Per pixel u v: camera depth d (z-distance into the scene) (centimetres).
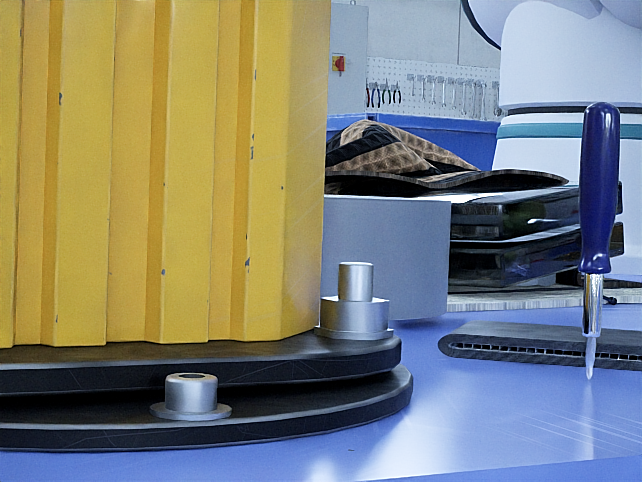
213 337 32.5
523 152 98.8
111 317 31.3
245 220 32.3
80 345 30.3
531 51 98.7
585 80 95.2
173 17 31.0
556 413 32.8
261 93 32.2
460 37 802.6
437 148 83.5
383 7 774.4
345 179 73.0
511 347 43.4
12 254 29.4
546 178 72.5
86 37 29.9
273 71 32.3
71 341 30.2
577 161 95.4
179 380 27.1
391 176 71.6
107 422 26.2
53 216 30.0
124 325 31.4
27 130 29.9
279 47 32.4
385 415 31.1
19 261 30.0
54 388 27.6
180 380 27.1
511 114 102.8
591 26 94.9
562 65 96.2
